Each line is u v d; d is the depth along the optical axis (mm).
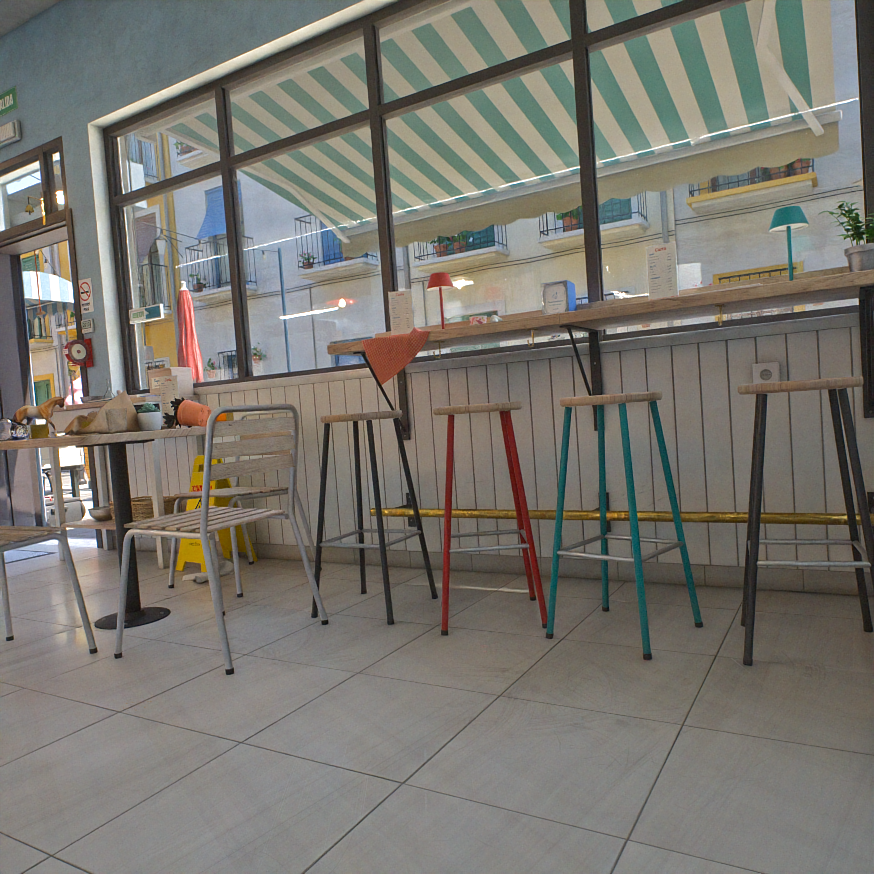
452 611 2567
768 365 2454
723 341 2559
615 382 2771
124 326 4425
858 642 1977
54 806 1411
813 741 1450
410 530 2755
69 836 1302
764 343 2490
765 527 2535
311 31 3457
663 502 2711
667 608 2416
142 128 4443
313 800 1365
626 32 2750
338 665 2097
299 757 1546
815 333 2408
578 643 2135
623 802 1284
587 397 2053
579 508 2885
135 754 1613
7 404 5149
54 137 4480
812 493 2449
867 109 2371
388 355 2827
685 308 2266
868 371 2244
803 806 1230
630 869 1099
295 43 3556
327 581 3177
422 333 2748
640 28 2725
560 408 2894
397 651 2182
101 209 4361
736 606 2382
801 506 2470
